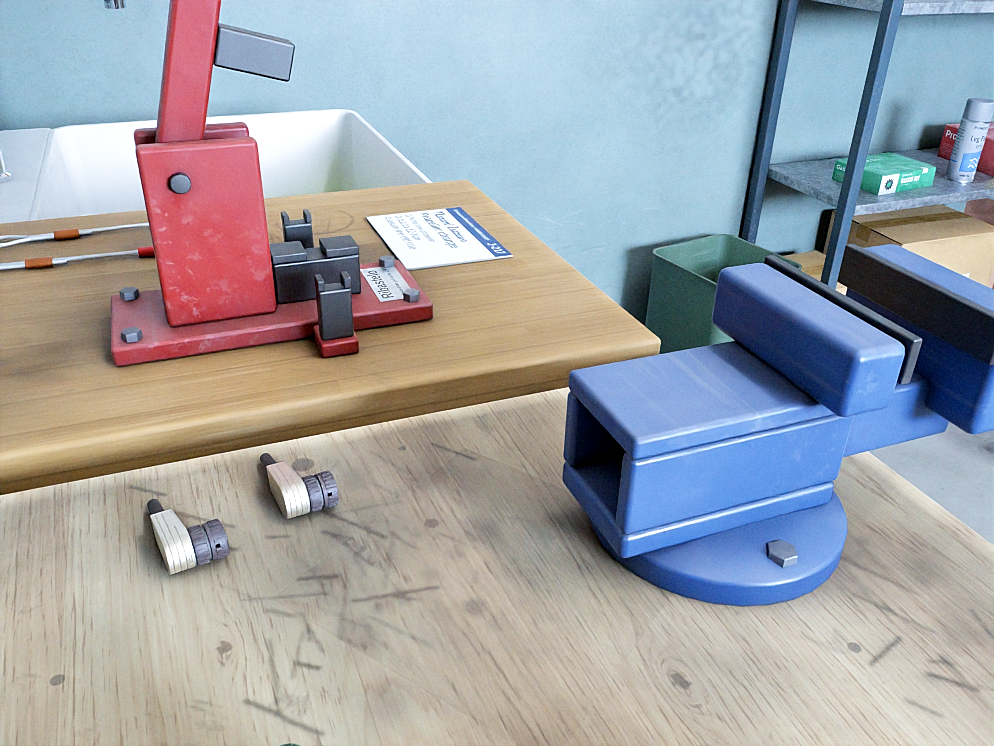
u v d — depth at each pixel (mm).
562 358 643
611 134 2085
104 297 713
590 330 681
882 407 404
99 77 1615
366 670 380
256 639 394
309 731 352
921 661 392
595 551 452
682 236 2312
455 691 371
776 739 354
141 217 885
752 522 440
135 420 552
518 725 357
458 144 1948
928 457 2121
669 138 2152
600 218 2186
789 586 418
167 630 398
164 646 389
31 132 1324
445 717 360
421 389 607
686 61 2069
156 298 676
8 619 401
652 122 2112
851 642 401
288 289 668
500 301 725
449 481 502
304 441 535
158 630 398
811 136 2318
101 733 349
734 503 427
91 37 1580
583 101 2015
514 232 872
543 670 382
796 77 2210
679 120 2138
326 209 921
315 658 385
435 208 932
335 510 477
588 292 746
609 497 435
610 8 1933
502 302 723
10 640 390
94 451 536
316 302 677
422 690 371
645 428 389
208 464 512
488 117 1945
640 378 430
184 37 560
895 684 380
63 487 489
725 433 400
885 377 394
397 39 1789
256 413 567
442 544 454
